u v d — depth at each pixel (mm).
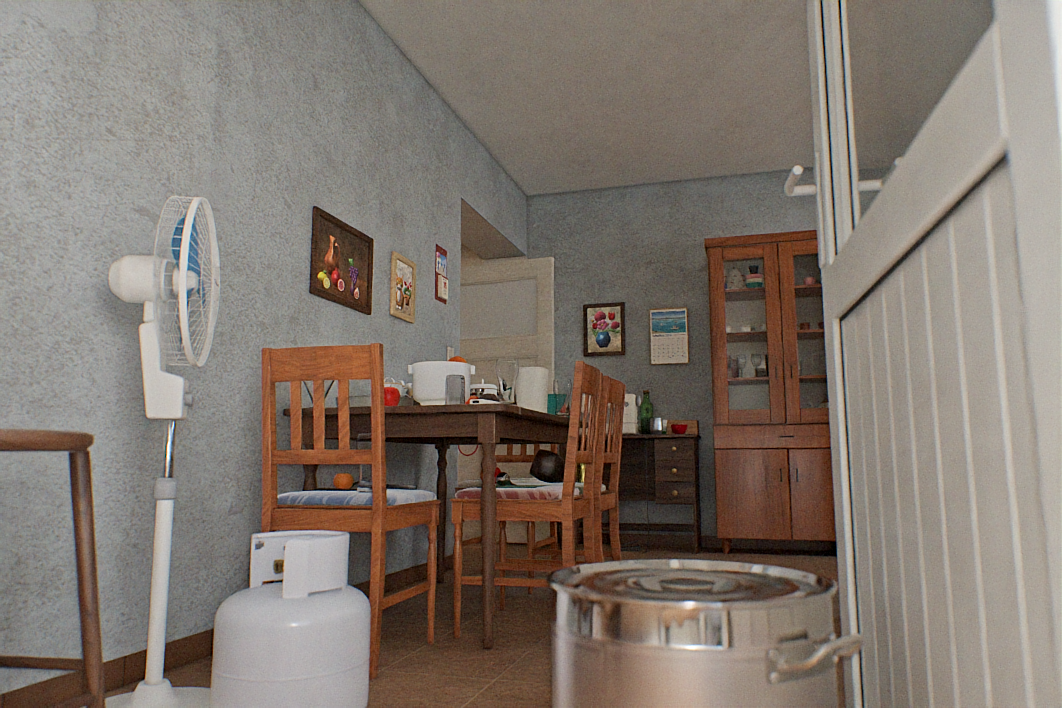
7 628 1668
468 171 4581
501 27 3542
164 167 2176
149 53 2139
